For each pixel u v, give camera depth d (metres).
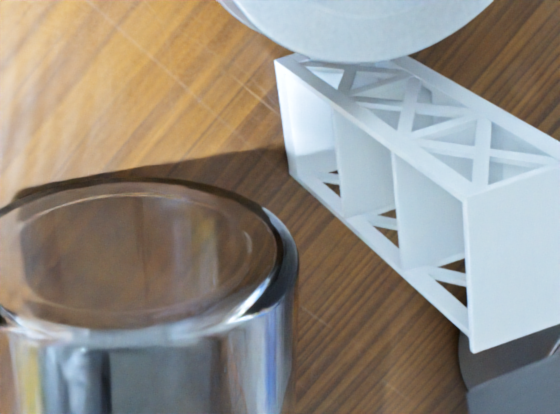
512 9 0.303
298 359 0.337
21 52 0.275
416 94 0.257
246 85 0.293
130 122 0.290
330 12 0.229
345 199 0.275
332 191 0.291
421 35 0.237
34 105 0.281
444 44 0.303
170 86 0.288
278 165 0.306
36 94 0.280
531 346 0.313
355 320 0.336
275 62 0.292
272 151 0.304
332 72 0.280
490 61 0.308
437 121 0.270
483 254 0.218
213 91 0.292
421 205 0.246
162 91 0.288
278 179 0.308
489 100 0.314
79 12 0.274
